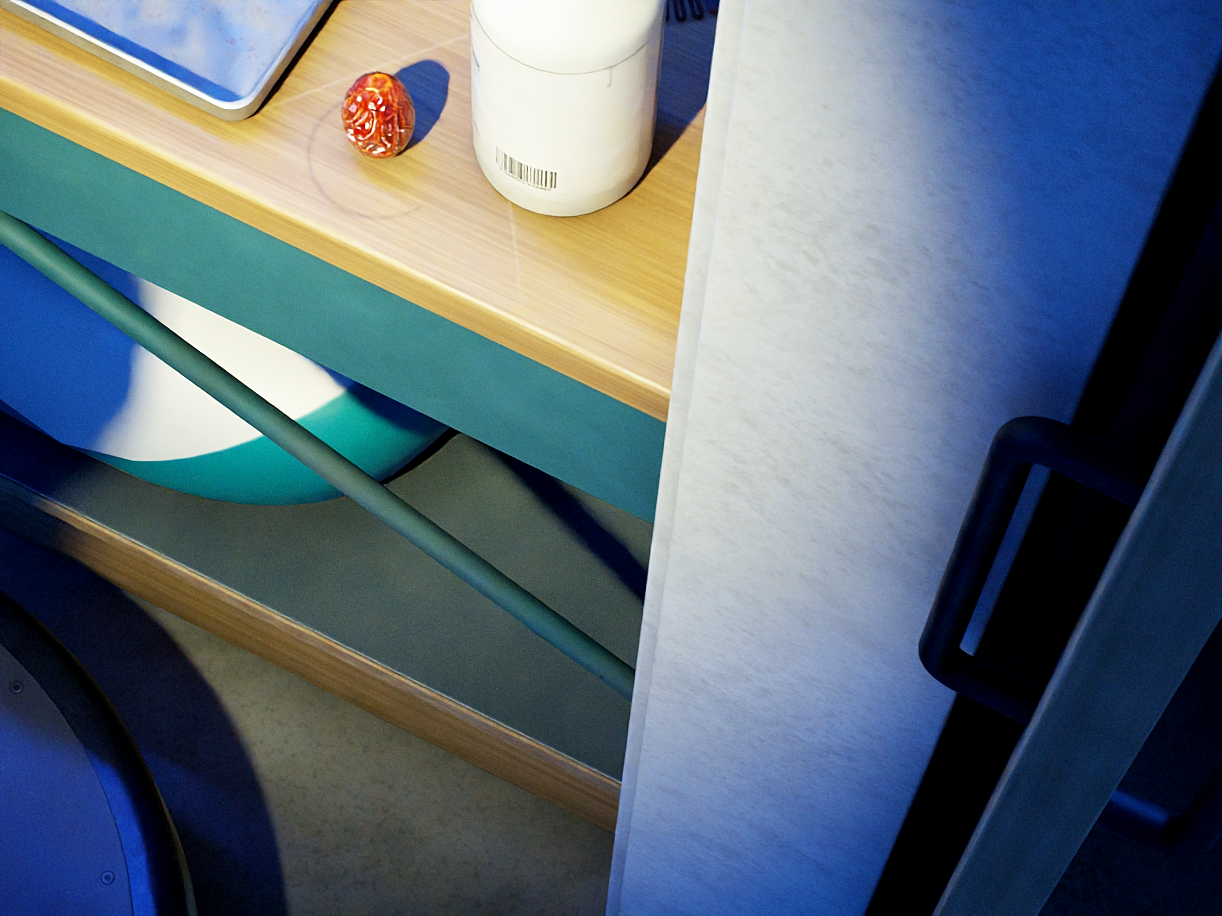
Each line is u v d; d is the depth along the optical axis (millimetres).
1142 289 1136
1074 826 880
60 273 1497
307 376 1731
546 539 1841
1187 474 667
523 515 1846
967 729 2099
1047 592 2141
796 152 882
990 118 818
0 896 1767
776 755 1332
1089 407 1180
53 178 1388
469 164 1304
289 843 2049
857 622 1160
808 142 874
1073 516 2165
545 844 2055
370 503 1563
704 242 984
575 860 2052
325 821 2056
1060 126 805
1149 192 812
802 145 877
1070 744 829
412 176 1301
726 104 903
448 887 2041
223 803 2058
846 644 1184
